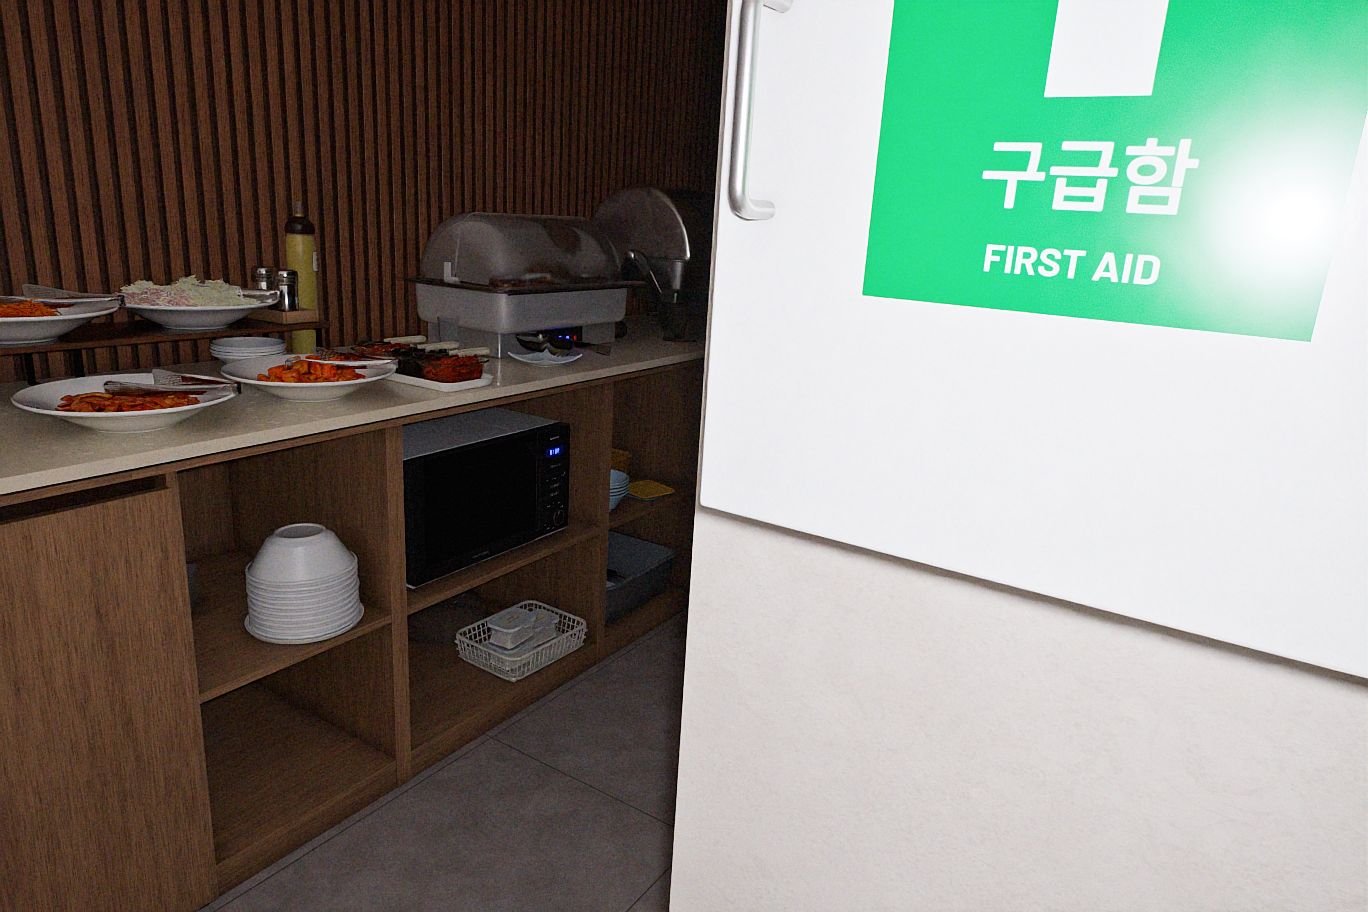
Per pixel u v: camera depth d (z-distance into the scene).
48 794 1.324
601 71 2.966
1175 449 0.345
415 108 2.381
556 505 2.305
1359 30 0.291
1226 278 0.325
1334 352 0.312
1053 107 0.345
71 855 1.370
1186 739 0.491
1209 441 0.338
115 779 1.405
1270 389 0.324
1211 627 0.350
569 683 2.441
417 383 1.879
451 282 2.261
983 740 0.557
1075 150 0.344
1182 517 0.348
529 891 1.695
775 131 0.410
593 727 2.241
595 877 1.740
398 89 2.318
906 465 0.407
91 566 1.313
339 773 1.888
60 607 1.288
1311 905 0.473
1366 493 0.315
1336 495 0.320
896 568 0.566
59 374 1.782
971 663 0.551
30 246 1.709
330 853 1.762
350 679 1.982
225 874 1.634
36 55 1.649
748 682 0.648
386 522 1.801
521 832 1.853
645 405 2.868
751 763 0.661
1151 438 0.349
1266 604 0.338
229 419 1.535
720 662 0.659
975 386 0.383
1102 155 0.339
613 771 2.071
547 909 1.654
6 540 1.213
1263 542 0.335
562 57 2.815
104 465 1.277
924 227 0.381
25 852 1.312
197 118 1.912
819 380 0.422
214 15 1.899
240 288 1.887
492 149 2.629
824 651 0.608
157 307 1.663
